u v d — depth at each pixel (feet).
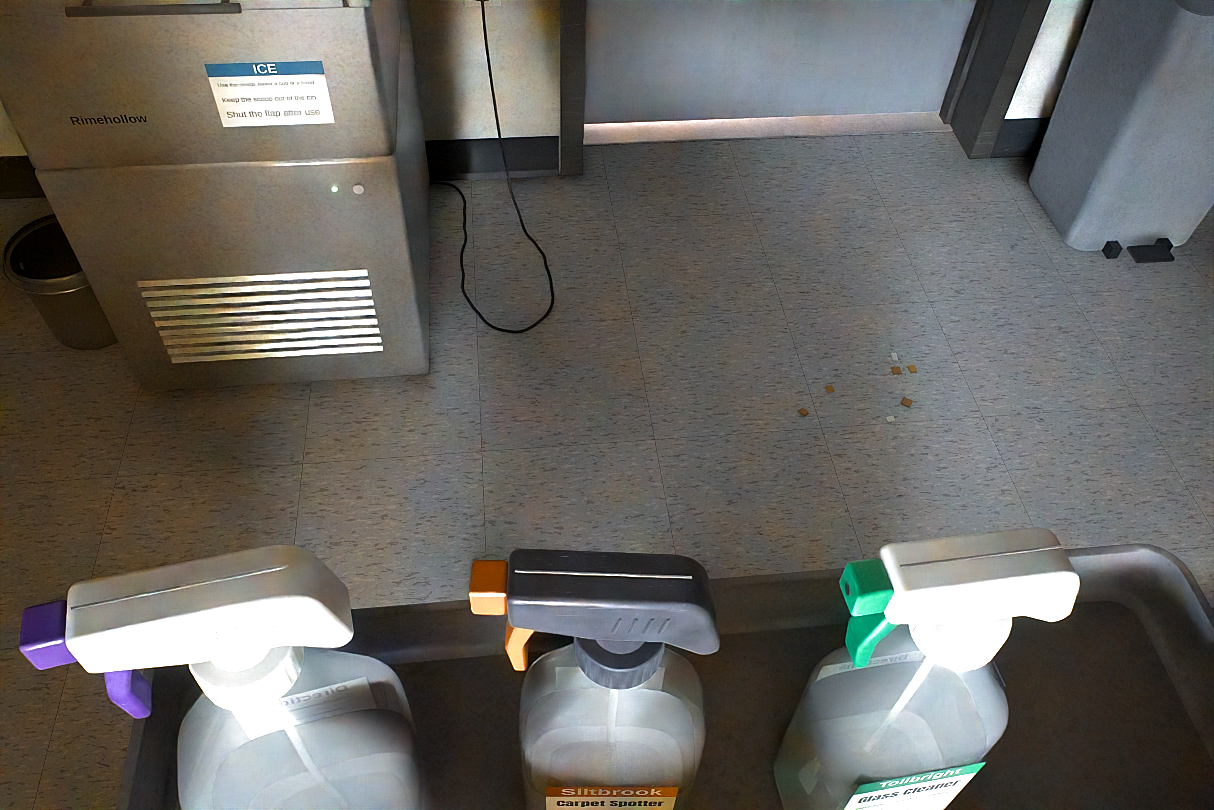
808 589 1.941
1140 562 2.011
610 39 7.131
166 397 5.789
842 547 5.283
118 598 1.026
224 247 4.953
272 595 1.050
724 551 5.241
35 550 5.098
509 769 1.814
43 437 5.569
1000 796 1.814
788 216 7.077
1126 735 1.898
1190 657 1.942
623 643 1.262
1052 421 5.911
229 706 1.149
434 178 7.186
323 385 5.892
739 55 7.350
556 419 5.786
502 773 1.809
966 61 7.447
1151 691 1.958
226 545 5.157
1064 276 6.763
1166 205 6.660
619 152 7.503
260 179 4.670
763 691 1.930
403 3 5.736
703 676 1.945
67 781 4.354
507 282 6.528
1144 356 6.292
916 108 7.895
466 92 6.711
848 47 7.403
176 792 1.765
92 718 4.540
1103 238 6.848
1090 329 6.435
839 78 7.600
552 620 1.209
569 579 1.198
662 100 7.570
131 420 5.670
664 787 1.492
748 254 6.795
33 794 4.313
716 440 5.726
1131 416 5.959
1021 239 7.003
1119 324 6.475
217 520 5.254
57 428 5.613
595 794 1.513
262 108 4.386
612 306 6.416
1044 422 5.904
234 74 4.247
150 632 1.020
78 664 4.706
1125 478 5.652
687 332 6.287
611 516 5.359
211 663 1.135
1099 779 1.841
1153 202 6.623
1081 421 5.919
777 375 6.074
